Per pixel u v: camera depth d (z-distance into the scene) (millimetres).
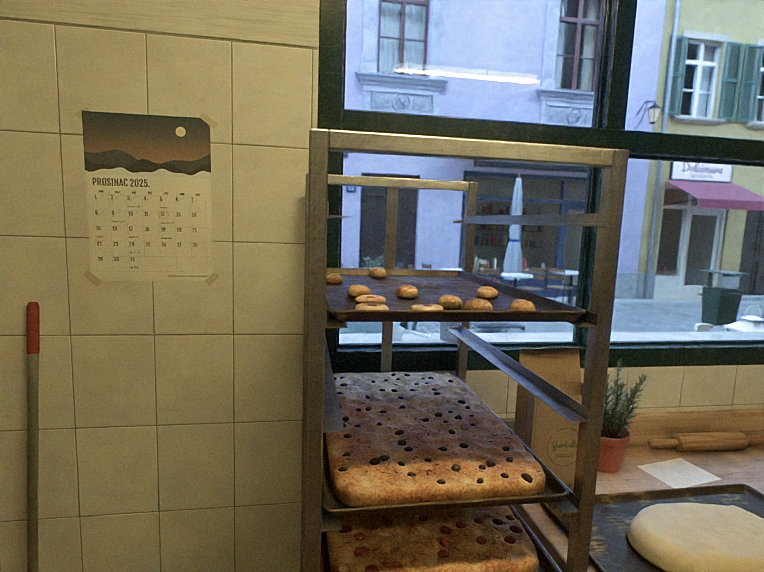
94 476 1284
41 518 1276
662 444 1471
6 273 1182
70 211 1188
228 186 1242
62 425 1252
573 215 778
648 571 959
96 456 1278
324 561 816
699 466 1403
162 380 1280
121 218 1208
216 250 1259
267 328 1308
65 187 1179
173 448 1309
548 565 822
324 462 853
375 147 624
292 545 1406
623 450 1333
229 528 1367
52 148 1162
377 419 981
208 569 1372
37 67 1134
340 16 1232
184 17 1172
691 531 1012
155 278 1241
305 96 1244
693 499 1225
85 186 1186
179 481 1324
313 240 626
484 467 809
